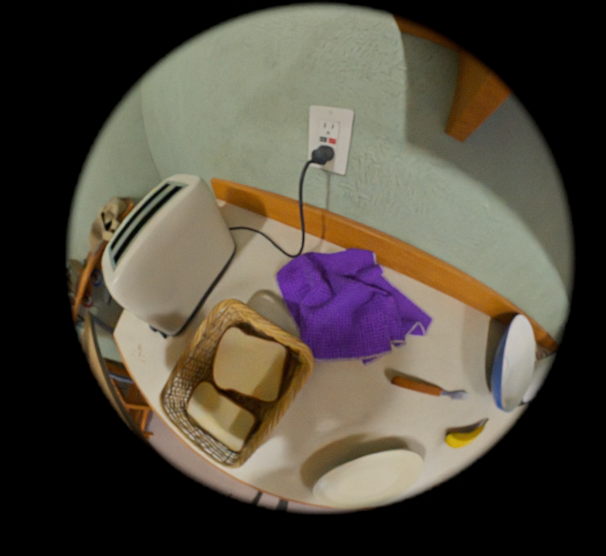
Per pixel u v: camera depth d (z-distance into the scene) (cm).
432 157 18.4
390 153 21.3
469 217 21.0
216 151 35.2
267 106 22.1
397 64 9.8
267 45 10.7
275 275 33.2
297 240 39.9
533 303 18.2
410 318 30.1
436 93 10.7
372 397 22.0
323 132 22.5
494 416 11.0
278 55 12.8
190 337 25.1
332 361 24.6
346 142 22.5
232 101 22.2
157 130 34.8
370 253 35.1
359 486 8.2
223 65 14.1
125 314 23.2
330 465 13.4
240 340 23.5
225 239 31.4
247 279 33.5
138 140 36.6
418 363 25.1
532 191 9.3
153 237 15.8
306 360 19.6
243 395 20.4
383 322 26.7
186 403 16.5
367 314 28.0
